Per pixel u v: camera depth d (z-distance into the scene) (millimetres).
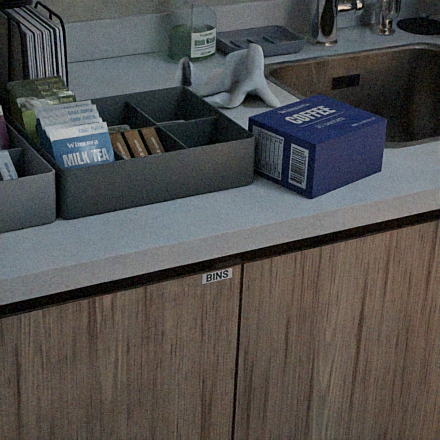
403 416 1651
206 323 1412
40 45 1529
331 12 1927
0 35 1602
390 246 1505
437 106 1990
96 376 1366
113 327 1349
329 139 1420
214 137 1523
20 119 1458
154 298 1360
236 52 1724
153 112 1576
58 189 1353
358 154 1469
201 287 1386
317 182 1431
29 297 1262
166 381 1419
